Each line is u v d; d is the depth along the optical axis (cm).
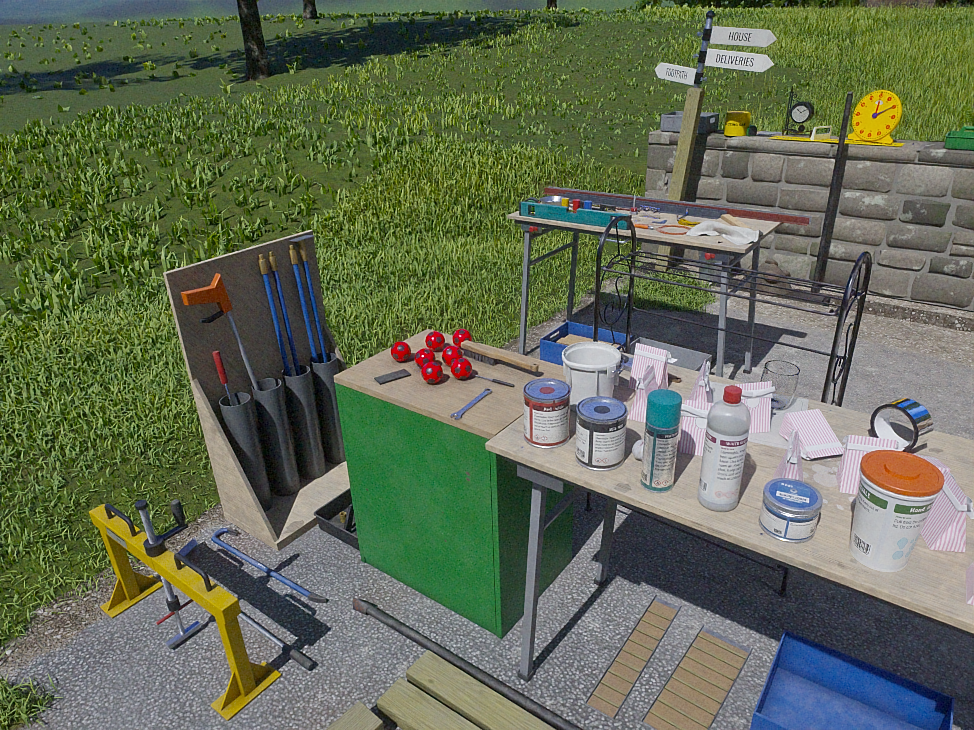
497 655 197.2
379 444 202.0
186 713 182.6
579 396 159.9
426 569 212.2
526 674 187.7
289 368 256.3
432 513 199.1
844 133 401.3
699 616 207.9
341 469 279.1
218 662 197.7
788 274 462.6
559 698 183.7
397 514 210.3
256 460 245.8
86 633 208.7
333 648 201.2
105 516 204.8
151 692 188.9
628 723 176.3
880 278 442.7
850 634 199.6
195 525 254.8
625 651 196.0
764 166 459.6
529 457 146.4
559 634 203.4
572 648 198.6
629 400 167.6
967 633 104.9
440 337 213.7
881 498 106.9
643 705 180.9
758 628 202.9
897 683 169.6
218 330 233.9
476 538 191.0
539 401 144.4
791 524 117.9
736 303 443.1
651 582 221.4
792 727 172.3
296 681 191.1
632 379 172.6
